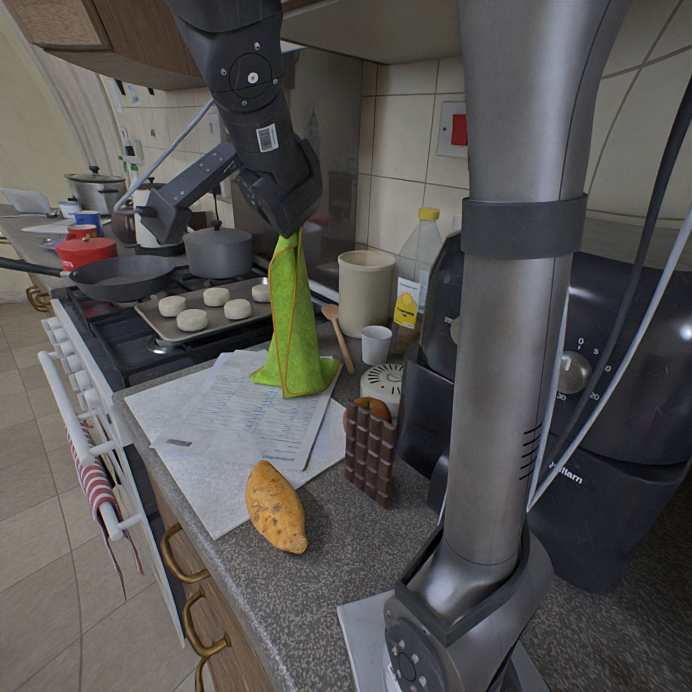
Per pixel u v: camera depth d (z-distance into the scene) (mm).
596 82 129
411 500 469
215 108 1255
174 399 614
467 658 210
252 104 323
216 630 675
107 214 1845
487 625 220
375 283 774
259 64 294
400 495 475
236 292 988
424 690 218
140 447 532
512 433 181
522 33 120
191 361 766
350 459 469
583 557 339
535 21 118
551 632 348
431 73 679
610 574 339
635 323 263
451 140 651
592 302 280
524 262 151
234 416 581
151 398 613
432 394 416
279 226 477
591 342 282
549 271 152
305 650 324
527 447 186
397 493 477
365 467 457
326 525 434
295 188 459
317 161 449
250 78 299
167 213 389
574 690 322
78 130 2636
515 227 144
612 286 273
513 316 160
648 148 501
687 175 487
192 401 609
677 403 269
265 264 1181
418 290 716
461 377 188
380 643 324
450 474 217
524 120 130
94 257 1069
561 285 157
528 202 142
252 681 522
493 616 222
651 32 491
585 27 119
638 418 280
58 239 1440
